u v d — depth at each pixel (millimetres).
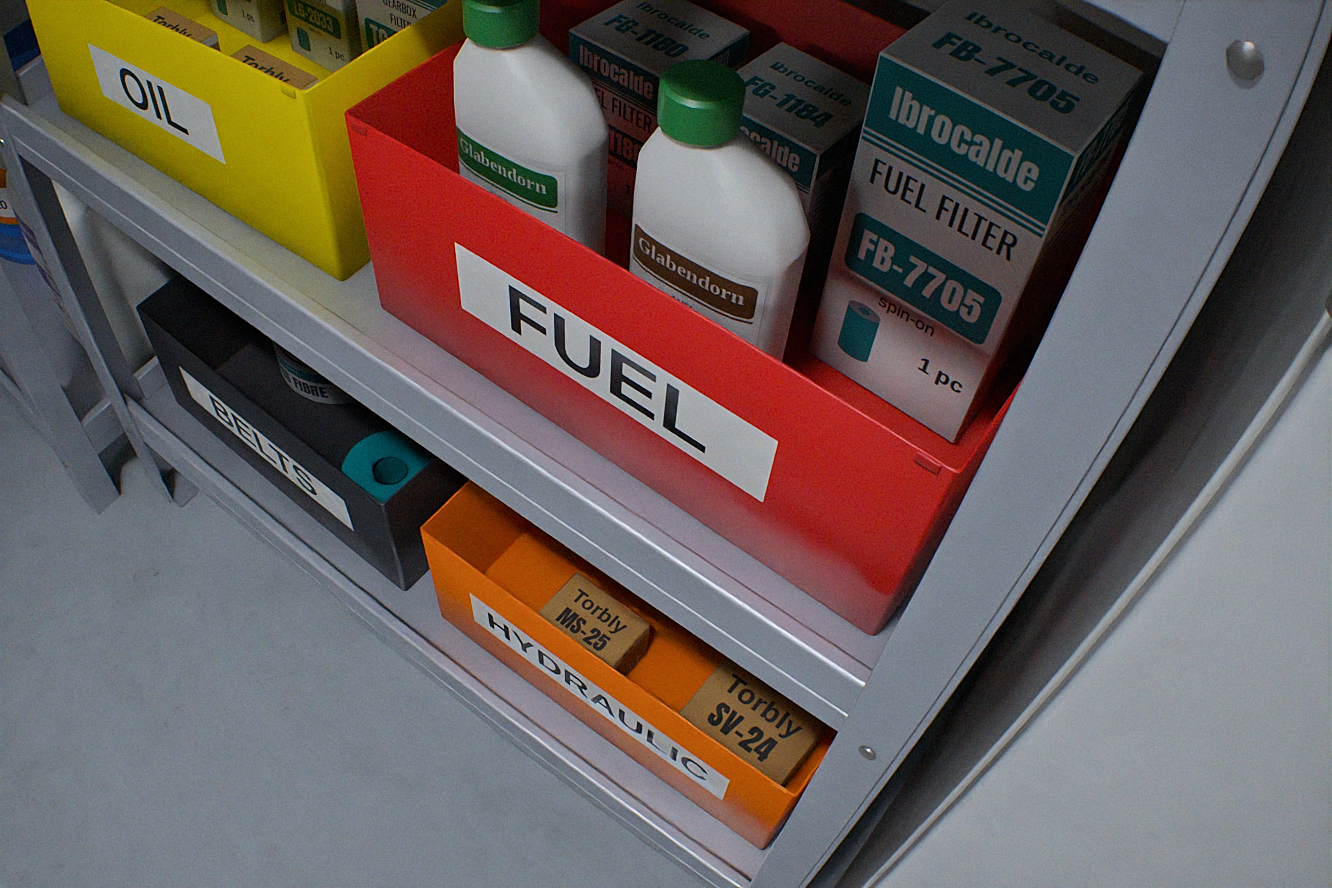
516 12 492
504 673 969
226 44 838
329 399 1121
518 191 557
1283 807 292
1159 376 278
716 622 550
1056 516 341
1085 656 329
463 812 1034
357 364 620
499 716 919
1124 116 503
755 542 566
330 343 625
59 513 1205
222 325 1122
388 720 1085
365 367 616
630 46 625
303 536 1040
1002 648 833
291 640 1130
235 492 1024
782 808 788
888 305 586
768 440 498
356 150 563
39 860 969
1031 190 474
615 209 718
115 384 1044
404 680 1111
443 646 981
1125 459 703
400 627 952
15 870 960
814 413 465
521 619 863
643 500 597
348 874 992
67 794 1013
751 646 544
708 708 895
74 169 724
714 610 543
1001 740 411
